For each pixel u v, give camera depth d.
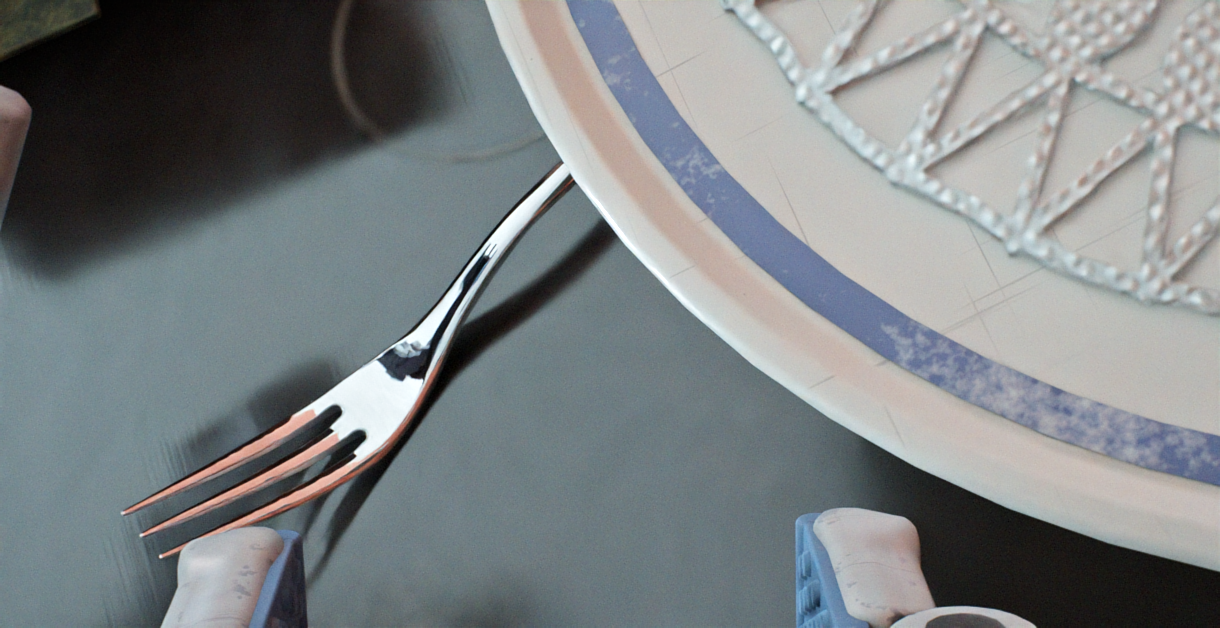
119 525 0.496
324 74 0.526
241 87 0.531
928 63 0.350
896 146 0.346
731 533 0.455
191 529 0.490
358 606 0.472
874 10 0.355
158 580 0.488
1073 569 0.432
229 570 0.288
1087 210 0.333
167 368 0.508
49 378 0.516
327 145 0.518
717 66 0.360
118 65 0.544
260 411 0.497
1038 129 0.340
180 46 0.541
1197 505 0.311
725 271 0.345
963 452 0.321
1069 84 0.341
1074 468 0.318
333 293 0.503
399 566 0.473
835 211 0.345
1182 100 0.333
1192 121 0.332
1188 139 0.333
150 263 0.520
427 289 0.496
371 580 0.474
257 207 0.517
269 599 0.282
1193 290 0.322
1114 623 0.426
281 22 0.535
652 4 0.368
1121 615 0.426
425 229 0.502
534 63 0.367
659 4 0.368
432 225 0.502
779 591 0.447
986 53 0.347
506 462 0.475
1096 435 0.320
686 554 0.456
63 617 0.491
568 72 0.366
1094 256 0.330
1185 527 0.308
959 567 0.439
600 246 0.488
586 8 0.371
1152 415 0.319
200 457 0.497
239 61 0.534
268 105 0.527
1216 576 0.424
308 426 0.487
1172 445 0.316
